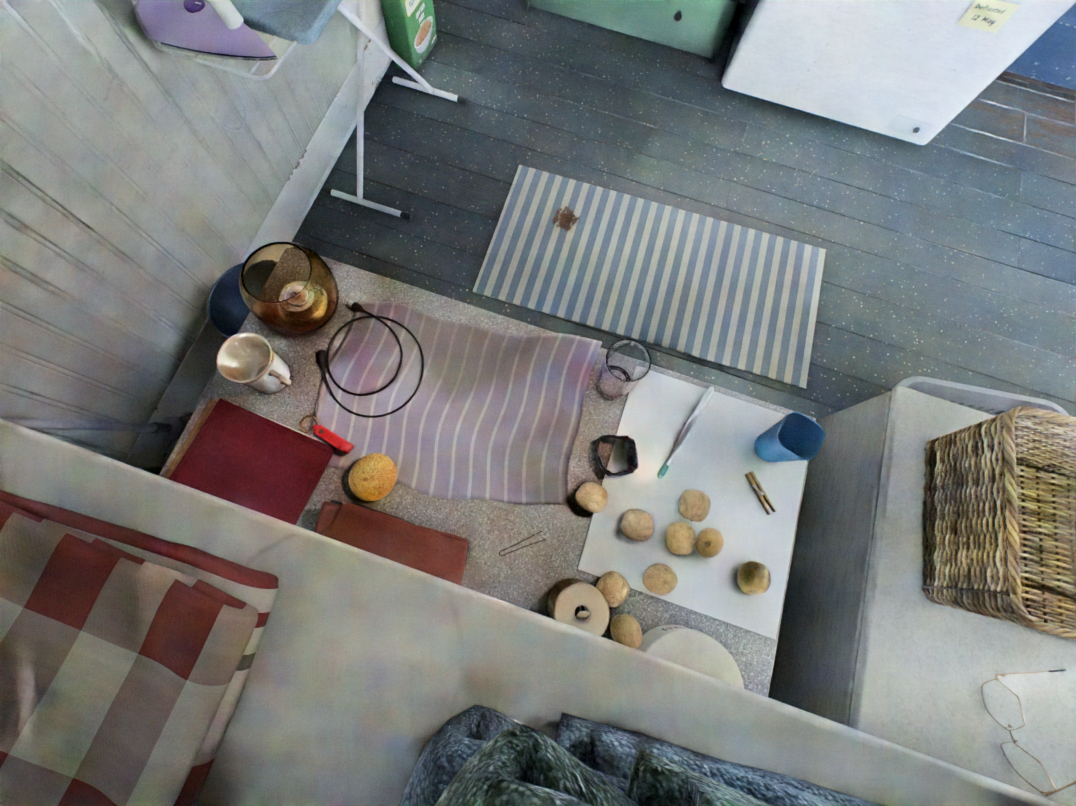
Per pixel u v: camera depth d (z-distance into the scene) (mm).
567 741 218
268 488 792
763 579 733
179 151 1367
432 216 2005
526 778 142
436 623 245
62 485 257
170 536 252
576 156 2114
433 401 845
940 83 1904
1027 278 2024
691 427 832
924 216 2091
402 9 1938
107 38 1102
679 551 757
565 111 2179
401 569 253
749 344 1887
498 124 2147
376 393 845
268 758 227
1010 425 686
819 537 958
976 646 762
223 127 1483
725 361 1864
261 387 794
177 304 1533
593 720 236
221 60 1356
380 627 244
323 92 1875
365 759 228
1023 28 1674
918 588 783
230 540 253
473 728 210
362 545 733
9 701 205
